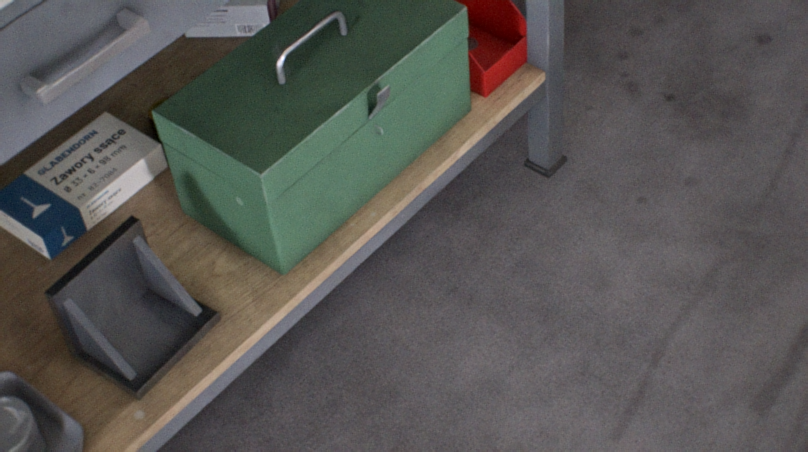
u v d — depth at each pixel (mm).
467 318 1953
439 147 1888
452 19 1784
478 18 2040
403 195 1828
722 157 2139
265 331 1700
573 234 2050
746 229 2030
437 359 1906
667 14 2395
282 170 1634
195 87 1725
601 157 2160
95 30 1236
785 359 1859
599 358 1885
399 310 1973
